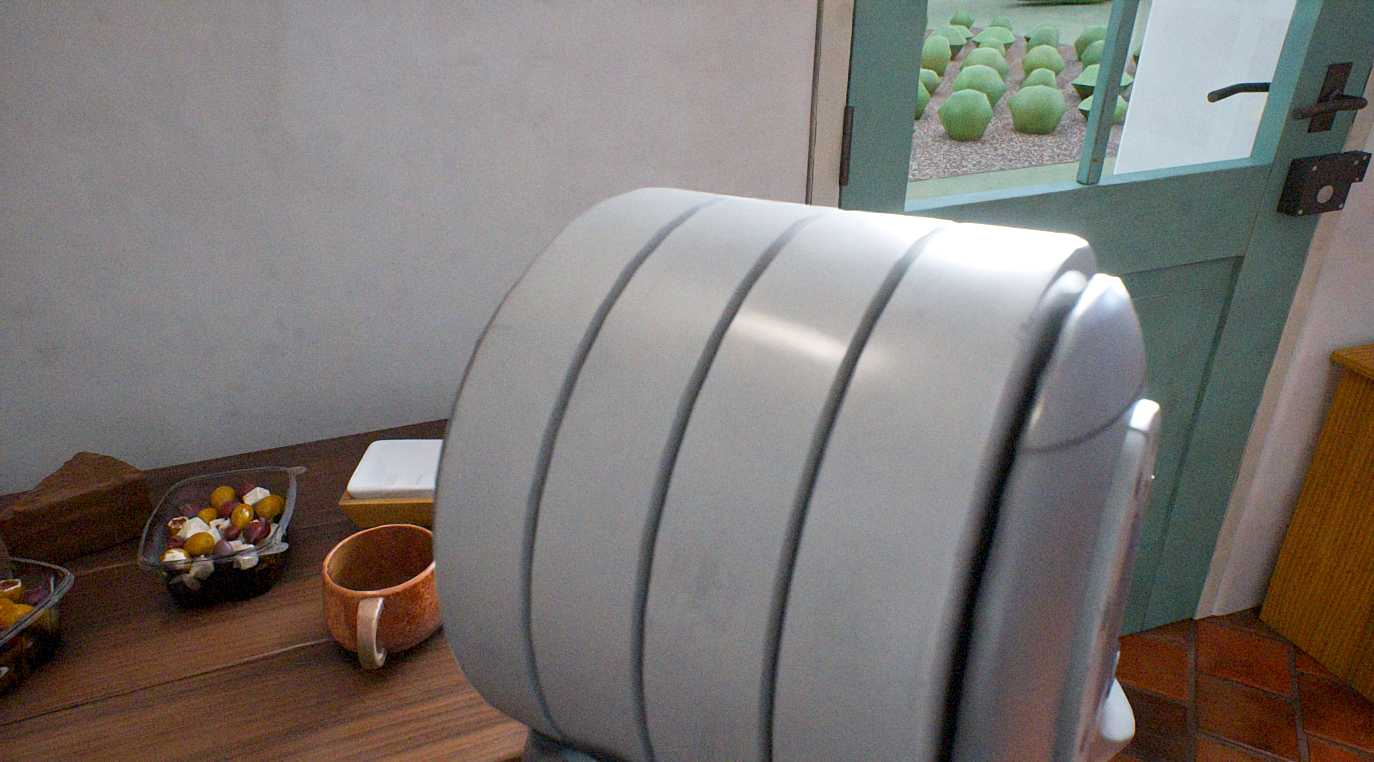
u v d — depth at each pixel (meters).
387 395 1.143
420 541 0.792
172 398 1.060
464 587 0.140
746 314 0.128
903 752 0.107
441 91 1.017
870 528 0.109
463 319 1.134
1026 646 0.109
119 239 0.976
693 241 0.143
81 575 0.855
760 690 0.116
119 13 0.898
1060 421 0.112
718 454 0.120
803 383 0.119
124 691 0.732
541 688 0.143
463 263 1.105
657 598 0.122
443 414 1.178
